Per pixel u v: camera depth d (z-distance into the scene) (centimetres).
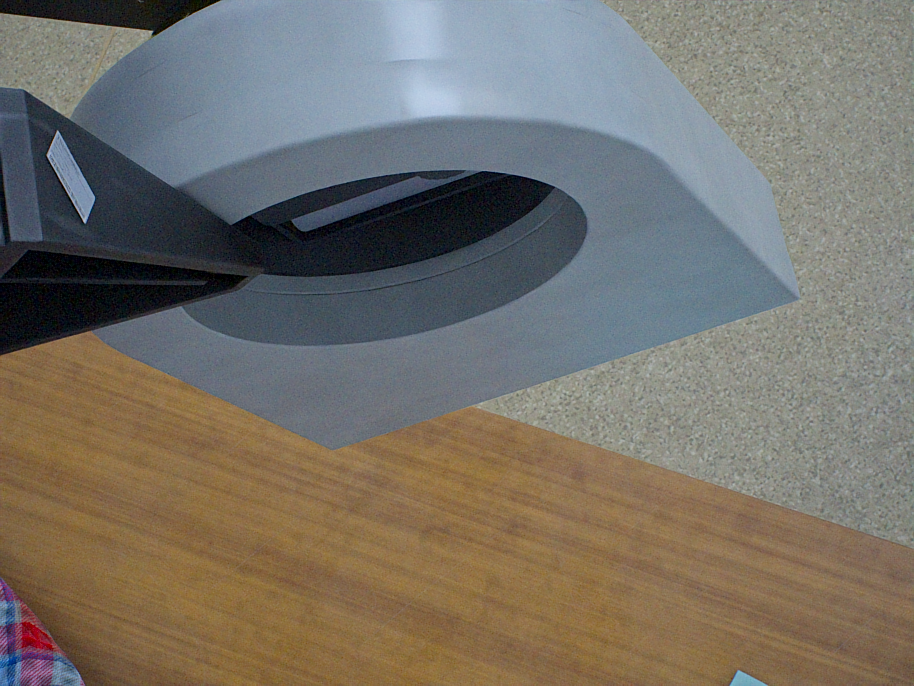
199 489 78.9
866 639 73.7
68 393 80.8
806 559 74.9
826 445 157.8
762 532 75.4
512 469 77.4
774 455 158.1
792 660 73.9
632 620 75.1
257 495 78.5
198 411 79.9
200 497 78.8
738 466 158.2
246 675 76.4
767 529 75.4
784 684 73.6
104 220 34.4
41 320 38.7
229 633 77.0
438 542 77.0
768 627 74.3
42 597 78.5
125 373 80.7
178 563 78.1
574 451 77.3
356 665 76.0
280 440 79.0
